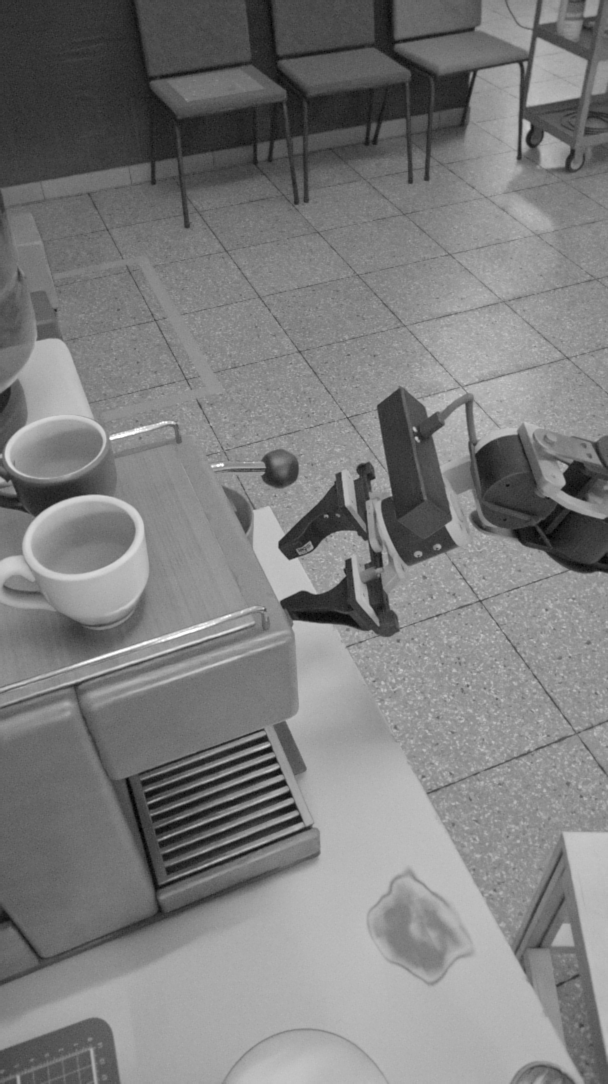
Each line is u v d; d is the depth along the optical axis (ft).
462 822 5.322
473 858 5.156
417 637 6.374
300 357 9.117
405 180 12.361
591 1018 3.258
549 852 5.171
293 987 1.971
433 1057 1.862
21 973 1.964
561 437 1.925
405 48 11.954
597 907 3.436
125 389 8.774
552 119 12.751
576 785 5.482
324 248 10.903
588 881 3.511
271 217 11.593
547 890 3.911
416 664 6.197
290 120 12.827
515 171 12.491
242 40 11.370
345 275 10.381
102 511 1.467
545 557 6.927
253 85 10.956
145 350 9.293
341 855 2.192
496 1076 1.834
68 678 1.409
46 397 3.230
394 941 2.035
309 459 7.894
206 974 1.995
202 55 11.271
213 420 8.358
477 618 6.490
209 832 2.085
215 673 1.458
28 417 3.142
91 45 11.148
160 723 1.496
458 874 2.149
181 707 1.487
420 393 8.593
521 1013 1.920
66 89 11.384
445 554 6.980
